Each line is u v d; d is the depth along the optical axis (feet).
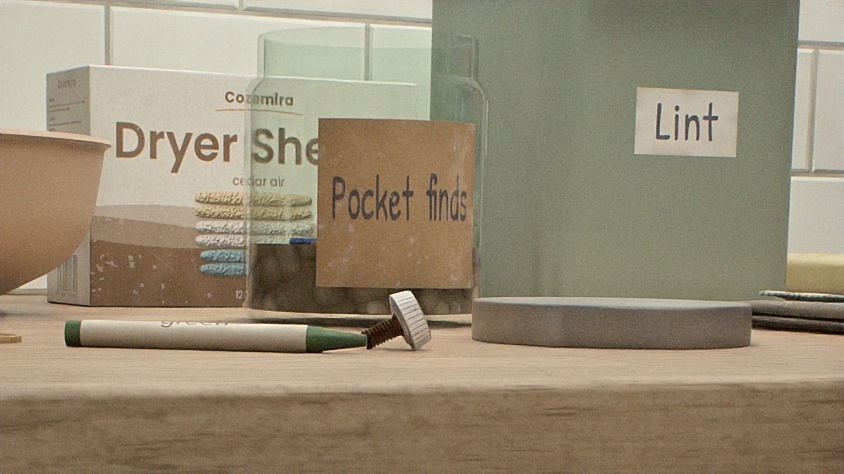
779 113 3.460
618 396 1.709
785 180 3.488
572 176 3.312
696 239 3.418
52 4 3.636
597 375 1.772
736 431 1.758
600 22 3.295
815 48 4.265
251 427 1.584
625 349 2.211
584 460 1.703
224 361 1.872
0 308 3.029
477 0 3.501
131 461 1.549
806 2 4.244
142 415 1.549
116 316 2.832
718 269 3.443
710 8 3.379
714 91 3.398
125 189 3.157
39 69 3.639
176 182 3.192
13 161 2.577
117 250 3.161
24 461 1.517
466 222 2.674
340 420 1.613
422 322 2.102
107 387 1.543
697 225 3.416
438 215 2.637
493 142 3.465
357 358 1.959
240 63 3.782
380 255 2.614
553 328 2.237
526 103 3.361
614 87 3.319
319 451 1.609
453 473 1.657
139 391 1.548
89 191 2.753
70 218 2.707
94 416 1.534
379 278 2.618
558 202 3.320
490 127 3.473
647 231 3.376
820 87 4.280
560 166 3.313
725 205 3.435
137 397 1.546
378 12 3.878
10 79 3.621
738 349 2.250
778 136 3.465
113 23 3.682
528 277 3.372
